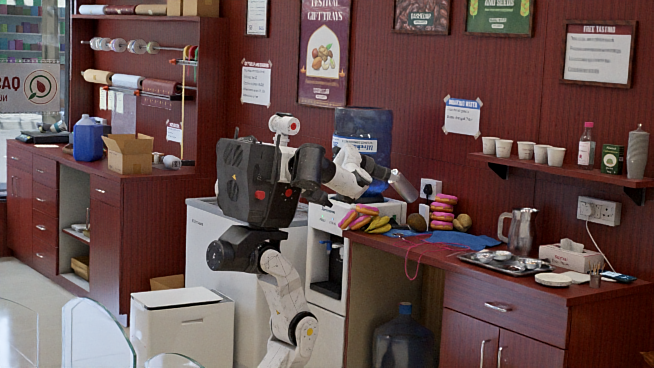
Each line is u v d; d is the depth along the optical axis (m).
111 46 6.806
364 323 4.295
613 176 3.453
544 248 3.713
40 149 6.581
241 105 5.700
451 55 4.254
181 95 6.083
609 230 3.618
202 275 4.970
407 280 4.409
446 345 3.708
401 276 4.384
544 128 3.848
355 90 4.817
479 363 3.568
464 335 3.625
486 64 4.086
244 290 4.640
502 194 4.049
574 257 3.601
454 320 3.665
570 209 3.762
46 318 5.749
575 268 3.600
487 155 3.932
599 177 3.458
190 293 4.686
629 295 3.404
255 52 5.548
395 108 4.577
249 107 5.630
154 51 6.340
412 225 4.155
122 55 6.953
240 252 3.562
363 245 4.227
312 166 3.461
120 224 5.532
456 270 3.617
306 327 3.773
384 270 4.319
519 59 3.936
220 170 3.621
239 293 4.679
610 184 3.604
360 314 4.273
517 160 3.807
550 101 3.816
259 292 4.550
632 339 3.452
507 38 3.983
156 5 6.192
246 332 4.644
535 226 3.829
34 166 6.625
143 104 6.408
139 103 6.765
